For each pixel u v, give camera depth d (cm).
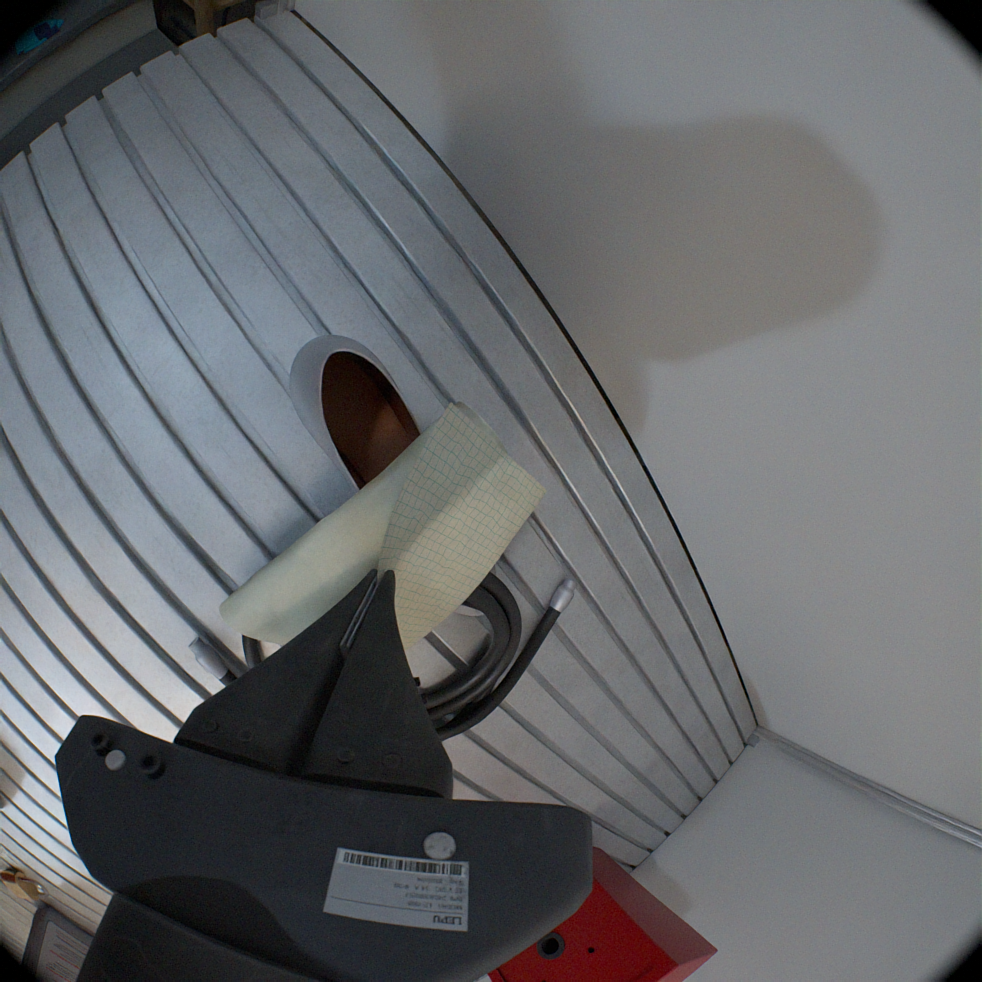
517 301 34.6
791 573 33.4
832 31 5.4
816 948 23.2
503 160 25.9
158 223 21.5
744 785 56.2
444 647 36.6
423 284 32.4
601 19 12.0
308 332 28.2
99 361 21.5
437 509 20.4
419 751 8.7
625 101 16.0
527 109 20.6
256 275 25.9
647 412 36.3
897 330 13.8
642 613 46.0
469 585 25.0
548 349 36.3
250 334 27.4
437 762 8.6
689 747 53.4
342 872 5.0
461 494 21.2
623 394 37.2
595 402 38.9
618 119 17.4
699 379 28.7
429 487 19.3
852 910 24.6
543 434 36.9
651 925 29.3
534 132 22.0
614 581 42.1
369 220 28.8
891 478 19.1
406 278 30.6
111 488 23.1
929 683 22.6
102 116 15.6
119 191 19.1
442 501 20.4
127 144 18.7
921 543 18.9
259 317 26.5
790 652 41.0
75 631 21.9
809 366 20.2
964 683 18.4
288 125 24.1
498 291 33.8
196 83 19.1
